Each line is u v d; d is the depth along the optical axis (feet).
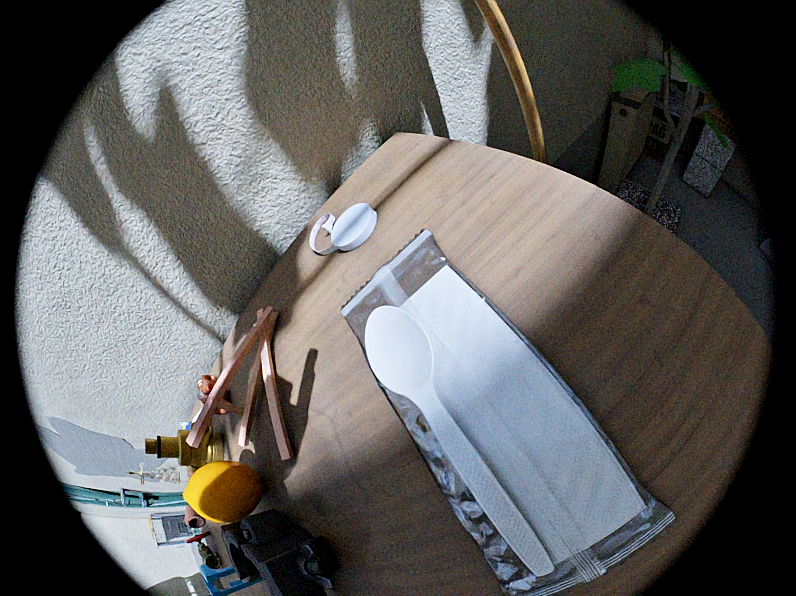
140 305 0.621
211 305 0.881
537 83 0.841
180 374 0.989
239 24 0.226
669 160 0.648
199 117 0.391
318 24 0.347
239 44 0.285
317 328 0.555
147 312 0.663
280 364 0.602
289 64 0.424
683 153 1.329
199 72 0.282
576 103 1.076
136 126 0.256
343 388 0.440
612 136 1.470
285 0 0.224
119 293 0.517
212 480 0.337
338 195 0.777
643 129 1.332
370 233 0.566
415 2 0.361
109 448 0.764
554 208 0.320
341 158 0.785
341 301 0.538
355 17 0.367
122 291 0.525
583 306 0.254
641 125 1.217
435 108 0.791
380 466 0.334
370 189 0.662
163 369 0.884
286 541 0.294
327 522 0.335
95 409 0.575
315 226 0.741
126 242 0.453
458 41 0.549
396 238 0.509
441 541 0.228
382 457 0.339
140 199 0.416
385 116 0.733
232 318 1.005
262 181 0.681
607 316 0.230
